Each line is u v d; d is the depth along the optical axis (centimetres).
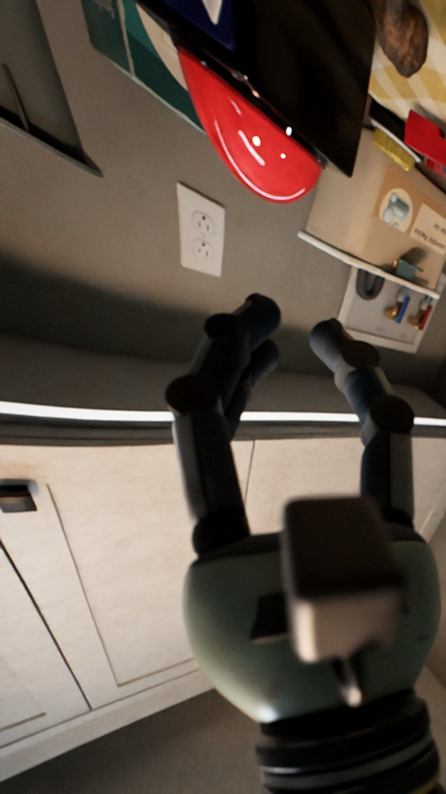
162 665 83.7
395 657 11.1
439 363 123.6
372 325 95.2
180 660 87.5
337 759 9.0
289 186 23.0
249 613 9.6
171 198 53.3
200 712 107.6
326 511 6.2
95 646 64.7
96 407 48.7
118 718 79.8
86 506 48.2
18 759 68.4
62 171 46.8
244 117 19.7
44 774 82.0
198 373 11.3
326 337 15.4
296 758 9.0
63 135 27.9
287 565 5.3
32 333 53.5
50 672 61.7
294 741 9.2
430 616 12.7
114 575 58.7
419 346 112.3
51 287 51.8
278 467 69.9
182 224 55.4
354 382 15.4
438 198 46.3
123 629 67.8
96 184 48.7
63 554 49.6
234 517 10.7
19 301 51.0
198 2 17.2
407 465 14.9
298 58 18.9
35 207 47.2
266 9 17.2
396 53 18.7
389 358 108.1
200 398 11.1
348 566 5.3
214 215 57.1
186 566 69.5
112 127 47.0
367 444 14.9
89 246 51.4
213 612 9.5
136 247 54.2
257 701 9.7
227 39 17.2
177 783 91.5
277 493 74.4
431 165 31.9
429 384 128.1
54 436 41.6
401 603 5.8
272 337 79.7
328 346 15.6
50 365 50.9
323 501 6.5
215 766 98.9
